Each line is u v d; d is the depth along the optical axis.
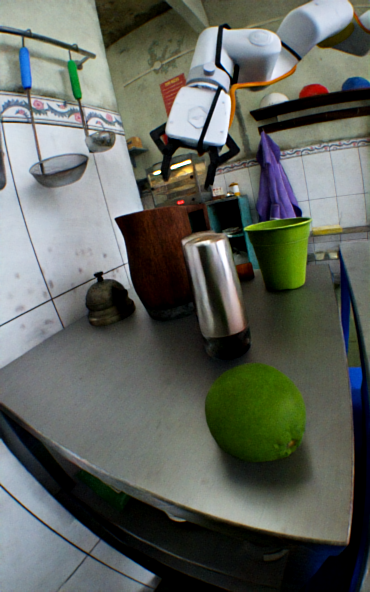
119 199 0.685
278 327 0.298
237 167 2.163
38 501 0.257
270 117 1.848
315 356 0.227
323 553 0.085
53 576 0.226
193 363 0.270
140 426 0.196
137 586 0.374
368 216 1.813
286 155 1.930
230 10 1.490
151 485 0.141
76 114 0.531
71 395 0.257
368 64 1.270
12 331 0.411
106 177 0.639
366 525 0.107
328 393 0.179
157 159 2.476
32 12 0.343
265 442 0.116
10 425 0.334
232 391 0.136
